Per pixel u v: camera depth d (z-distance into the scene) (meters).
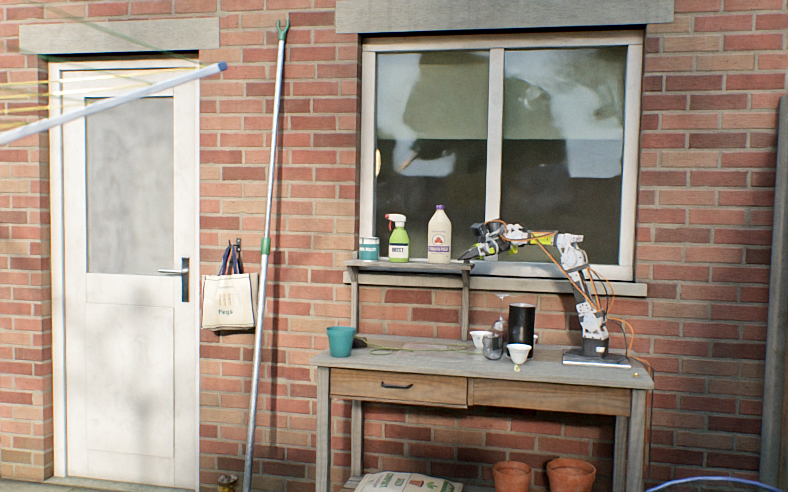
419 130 3.105
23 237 3.345
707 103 2.674
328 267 3.035
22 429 3.416
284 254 3.073
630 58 2.797
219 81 3.085
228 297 2.964
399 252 2.819
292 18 2.997
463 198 4.394
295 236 3.057
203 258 3.156
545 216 4.296
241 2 3.040
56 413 3.451
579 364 2.465
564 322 2.840
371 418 3.038
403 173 4.464
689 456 2.771
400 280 2.936
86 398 3.433
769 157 2.641
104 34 3.184
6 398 3.423
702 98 2.677
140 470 3.396
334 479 3.092
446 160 4.401
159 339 3.321
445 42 2.947
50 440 3.443
